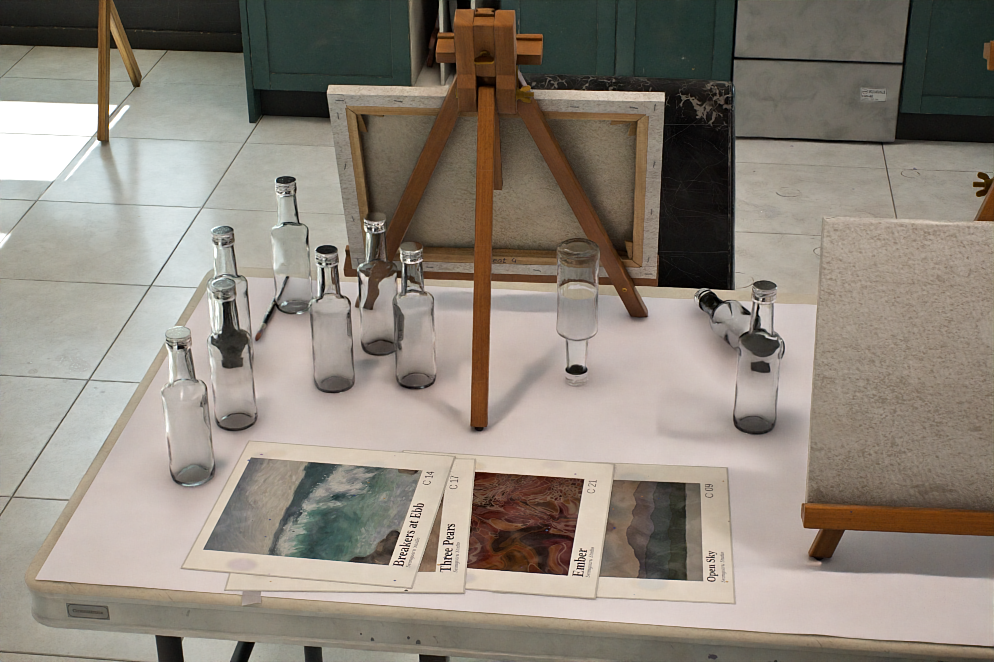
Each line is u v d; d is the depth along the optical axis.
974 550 1.820
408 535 1.851
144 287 4.012
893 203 4.399
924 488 1.754
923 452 1.745
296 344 2.232
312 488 1.933
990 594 1.754
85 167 4.645
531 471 1.961
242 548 1.833
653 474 1.954
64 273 4.080
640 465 1.971
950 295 1.703
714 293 2.284
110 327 3.840
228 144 4.780
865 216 4.327
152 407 2.094
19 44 5.528
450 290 2.363
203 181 4.555
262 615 1.767
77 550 1.834
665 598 1.752
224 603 1.762
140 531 1.865
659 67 4.696
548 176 2.149
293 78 4.835
